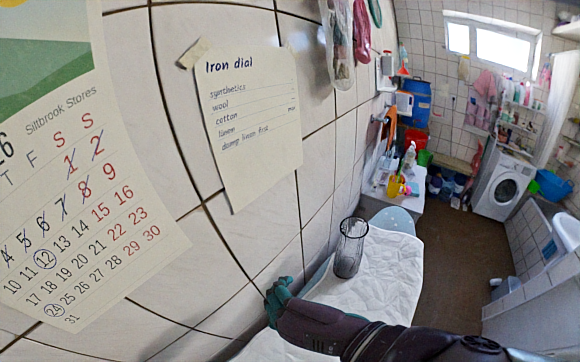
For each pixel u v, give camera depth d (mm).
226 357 297
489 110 879
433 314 615
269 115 210
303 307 136
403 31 1239
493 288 453
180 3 83
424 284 863
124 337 83
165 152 127
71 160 58
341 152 438
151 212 125
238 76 160
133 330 98
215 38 125
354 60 381
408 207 662
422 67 1345
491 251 724
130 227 108
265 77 186
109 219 91
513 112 588
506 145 755
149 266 126
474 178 1237
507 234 713
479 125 1057
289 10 174
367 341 78
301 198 334
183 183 148
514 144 691
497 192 950
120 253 99
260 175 227
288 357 240
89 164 72
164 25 84
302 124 271
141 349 99
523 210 545
